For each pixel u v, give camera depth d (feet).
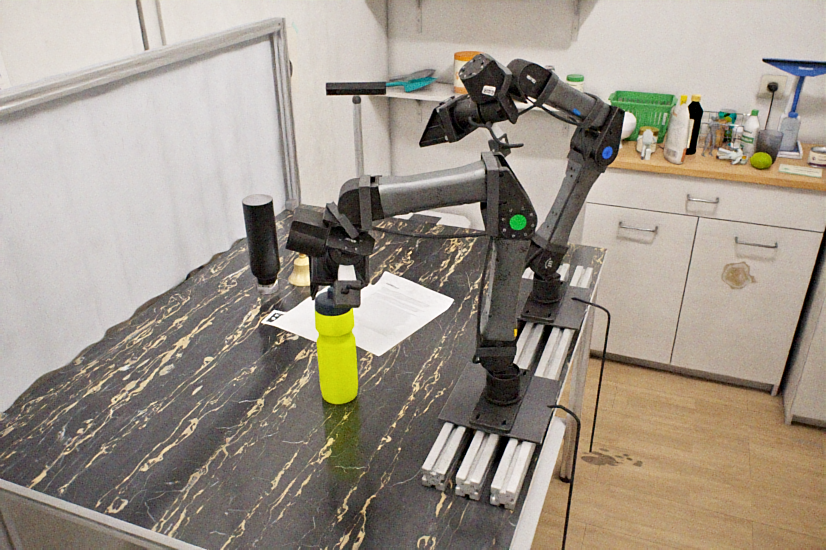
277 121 7.047
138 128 5.248
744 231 8.123
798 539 6.967
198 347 5.109
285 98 6.887
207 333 5.273
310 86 8.102
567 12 9.101
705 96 8.943
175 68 5.522
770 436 8.292
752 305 8.474
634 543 6.945
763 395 8.971
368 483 3.904
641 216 8.489
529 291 5.473
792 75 8.487
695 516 7.238
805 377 8.066
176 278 5.926
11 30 4.478
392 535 3.584
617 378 9.319
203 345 5.132
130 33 5.416
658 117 9.152
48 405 4.539
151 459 4.090
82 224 4.935
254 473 3.982
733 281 8.425
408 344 5.114
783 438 8.259
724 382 9.218
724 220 8.159
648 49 8.943
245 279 6.017
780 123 8.379
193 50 5.507
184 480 3.939
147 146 5.362
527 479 3.918
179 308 5.601
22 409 4.506
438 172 3.635
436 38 9.881
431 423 4.344
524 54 9.536
